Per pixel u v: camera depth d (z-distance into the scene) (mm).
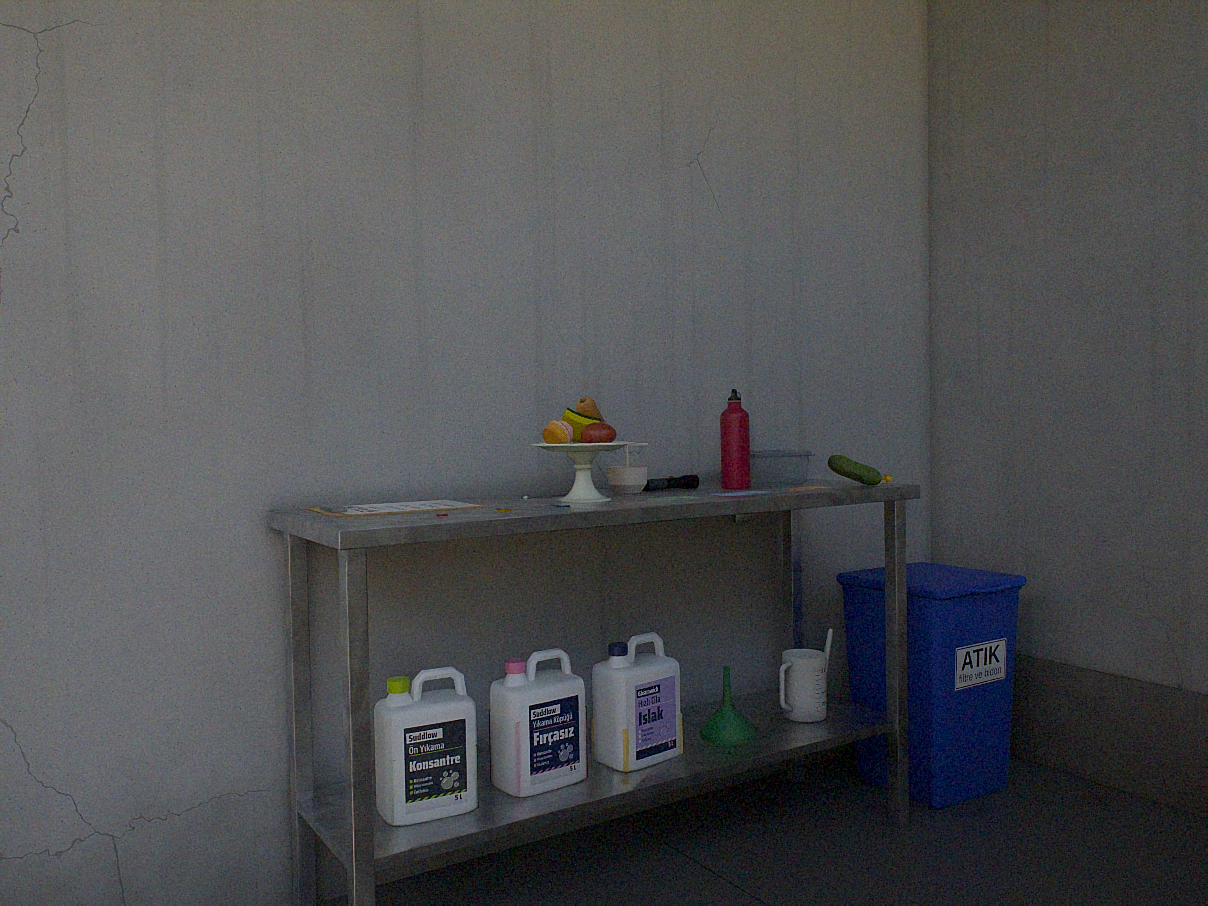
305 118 2144
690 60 2702
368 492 2233
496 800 2039
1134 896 2149
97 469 1939
